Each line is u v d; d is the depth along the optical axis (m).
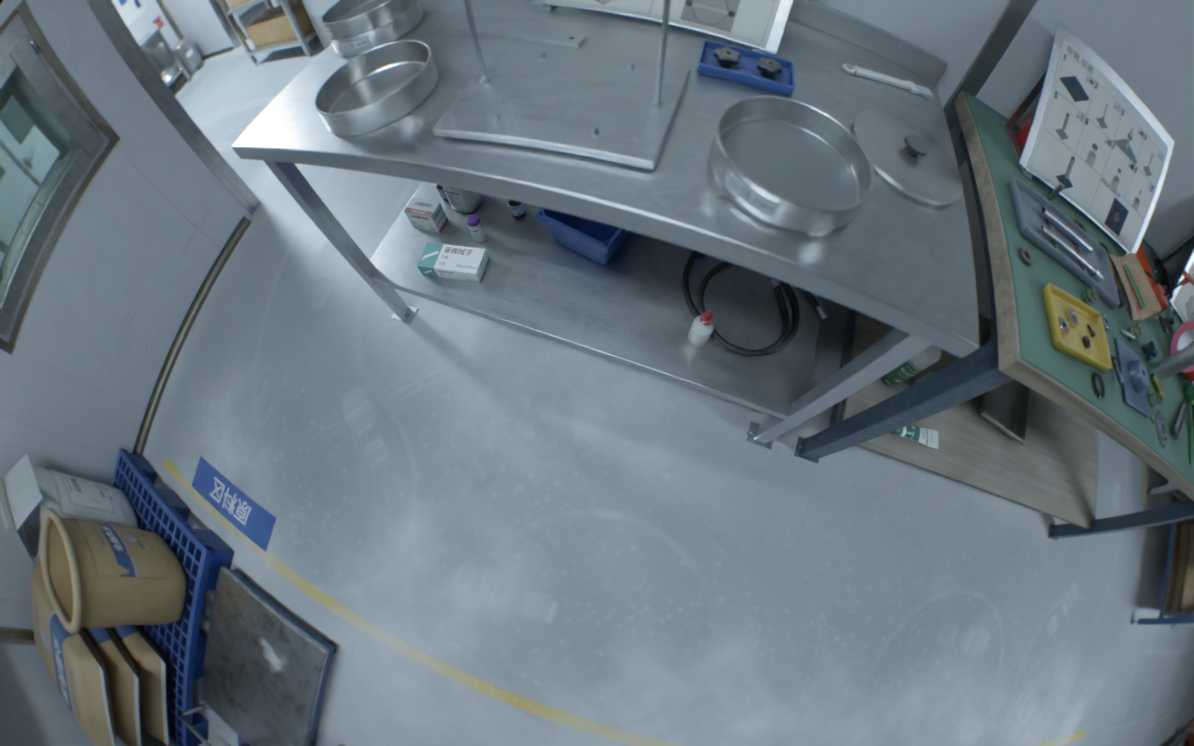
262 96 1.839
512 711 0.963
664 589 1.085
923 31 0.539
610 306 1.038
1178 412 0.378
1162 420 0.369
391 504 1.137
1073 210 0.508
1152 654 0.767
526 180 0.478
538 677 1.000
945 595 1.053
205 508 1.087
